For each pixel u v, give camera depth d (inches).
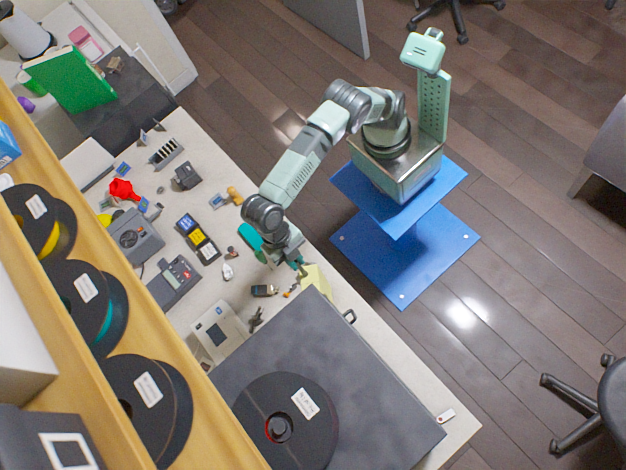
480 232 88.37
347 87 41.25
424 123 58.68
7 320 18.88
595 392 74.67
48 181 40.30
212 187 67.38
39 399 18.94
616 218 84.12
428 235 89.73
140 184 70.31
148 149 72.56
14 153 41.60
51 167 40.84
